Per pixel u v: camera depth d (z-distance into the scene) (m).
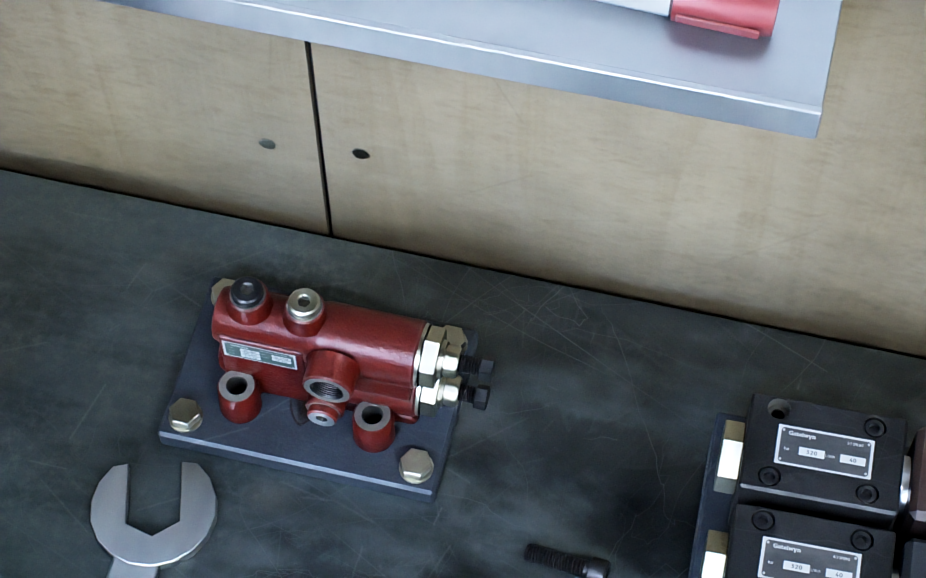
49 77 0.960
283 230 0.996
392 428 0.915
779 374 0.954
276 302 0.893
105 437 0.939
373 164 0.957
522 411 0.945
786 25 0.715
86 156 1.016
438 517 0.918
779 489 0.830
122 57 0.930
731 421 0.860
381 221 1.001
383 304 0.974
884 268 0.928
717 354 0.960
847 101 0.828
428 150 0.935
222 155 0.983
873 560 0.814
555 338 0.964
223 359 0.913
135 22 0.903
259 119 0.947
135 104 0.962
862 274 0.937
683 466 0.930
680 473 0.928
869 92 0.820
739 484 0.833
